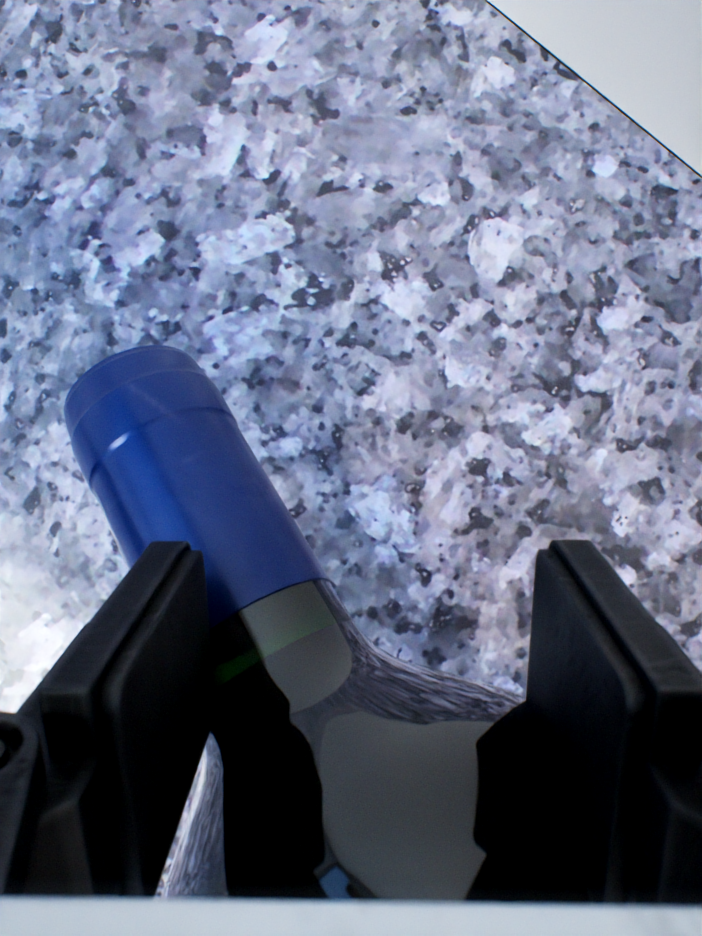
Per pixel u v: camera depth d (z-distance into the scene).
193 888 0.088
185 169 0.230
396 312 0.223
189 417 0.126
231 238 0.227
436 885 0.076
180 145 0.231
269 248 0.226
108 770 0.070
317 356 0.222
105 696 0.068
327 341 0.223
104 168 0.230
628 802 0.069
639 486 0.215
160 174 0.230
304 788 0.087
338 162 0.228
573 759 0.083
